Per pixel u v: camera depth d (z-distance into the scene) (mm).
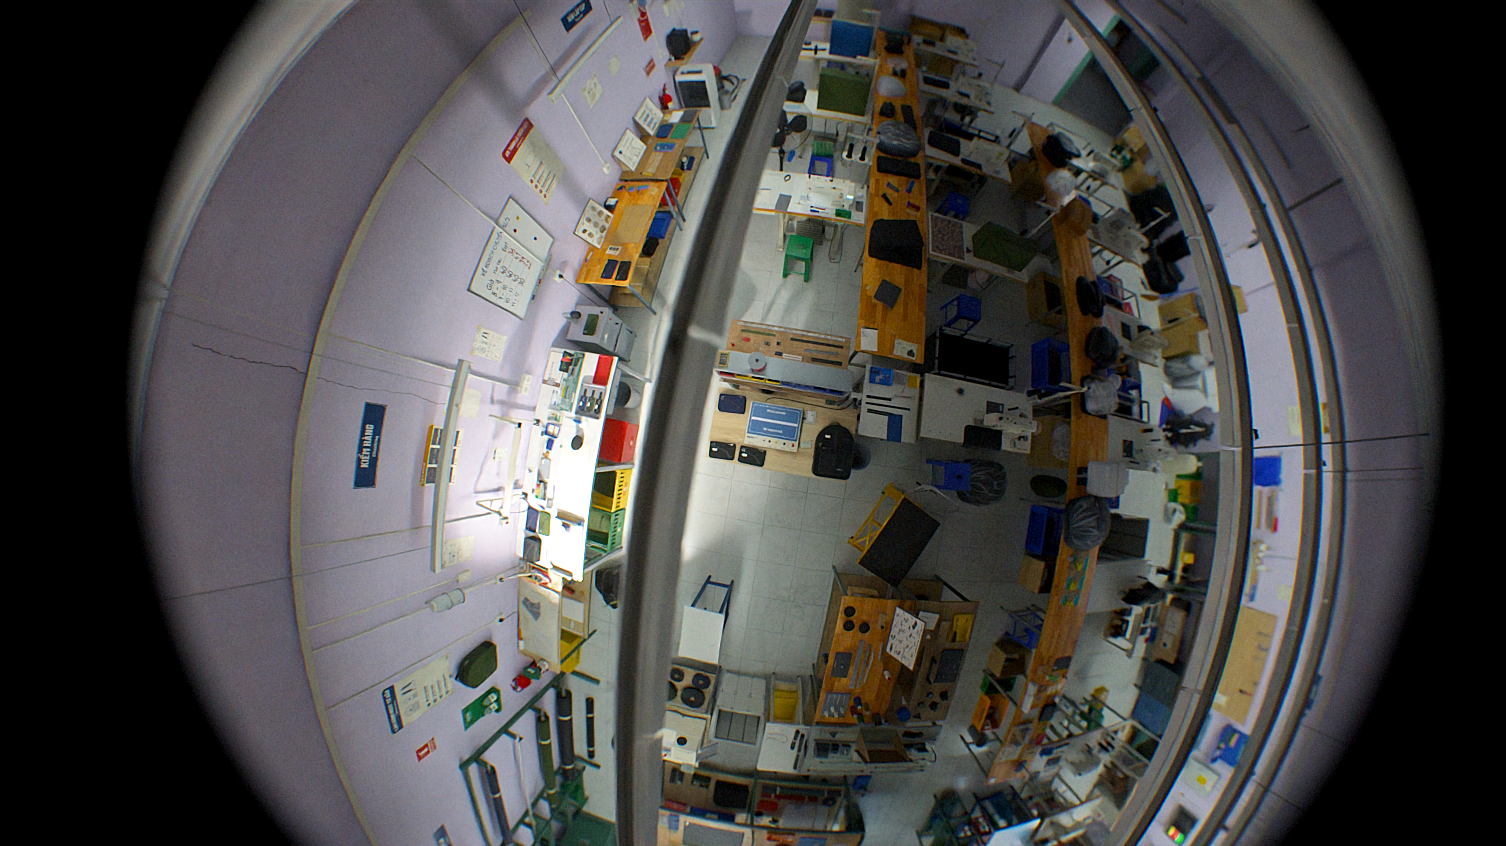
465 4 691
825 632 2762
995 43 3579
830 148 3295
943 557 3072
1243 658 1405
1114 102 4617
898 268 2747
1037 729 2024
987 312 3499
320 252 607
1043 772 1899
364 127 590
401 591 1129
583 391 2473
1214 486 2681
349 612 759
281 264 441
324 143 444
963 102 3218
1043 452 2972
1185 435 2929
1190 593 2607
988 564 3049
